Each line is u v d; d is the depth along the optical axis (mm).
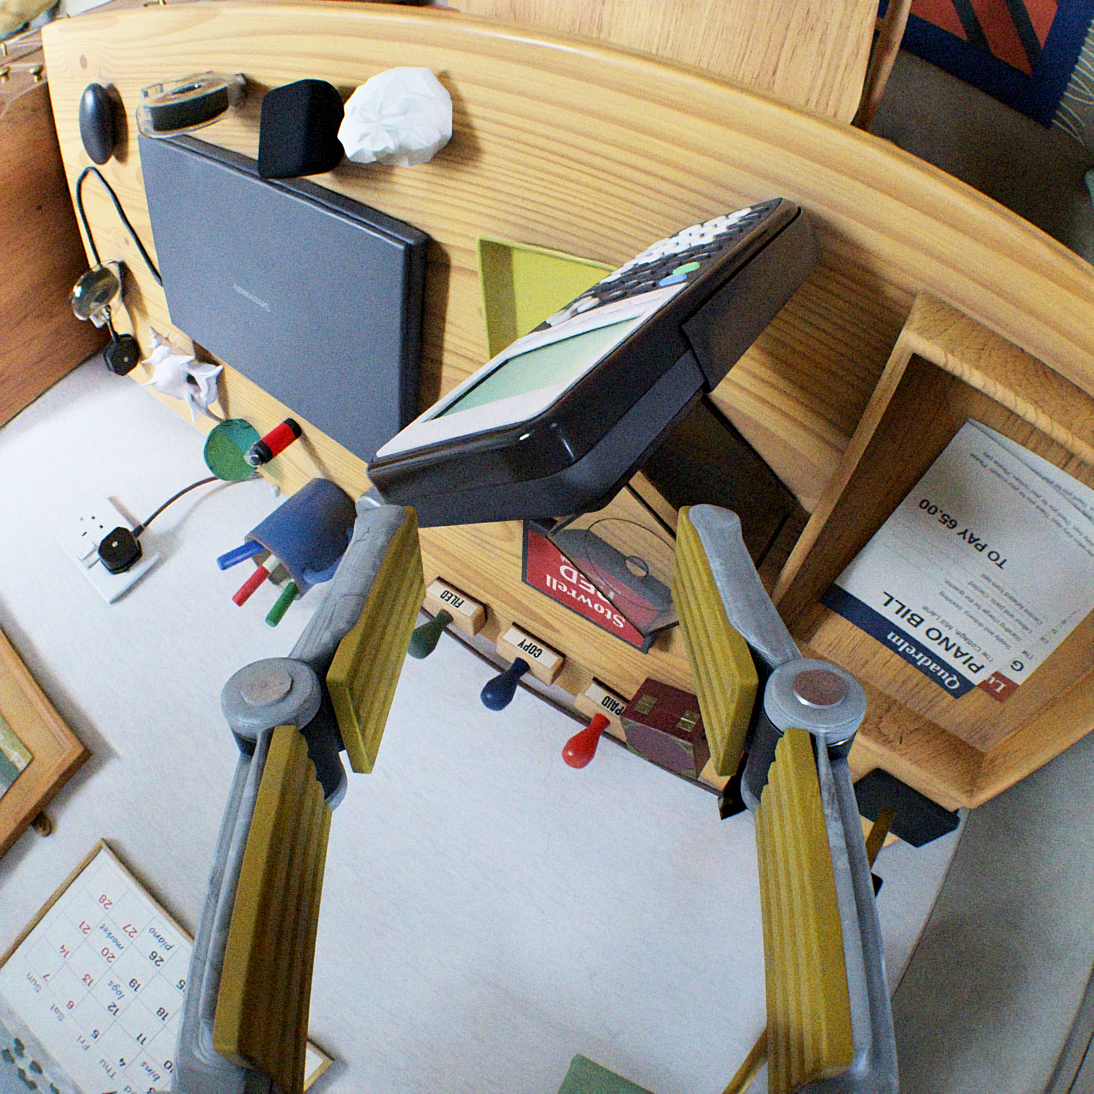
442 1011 504
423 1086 459
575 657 617
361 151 307
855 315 271
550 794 633
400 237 374
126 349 757
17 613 659
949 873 602
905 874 604
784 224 222
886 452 299
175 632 680
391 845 588
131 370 783
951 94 656
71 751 564
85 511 739
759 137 240
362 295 416
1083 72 503
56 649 644
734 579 131
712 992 531
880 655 385
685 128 255
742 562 138
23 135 573
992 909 576
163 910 505
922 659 362
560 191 314
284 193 390
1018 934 556
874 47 676
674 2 437
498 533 555
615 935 559
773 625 121
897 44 548
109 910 496
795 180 245
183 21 346
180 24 350
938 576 321
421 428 197
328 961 517
